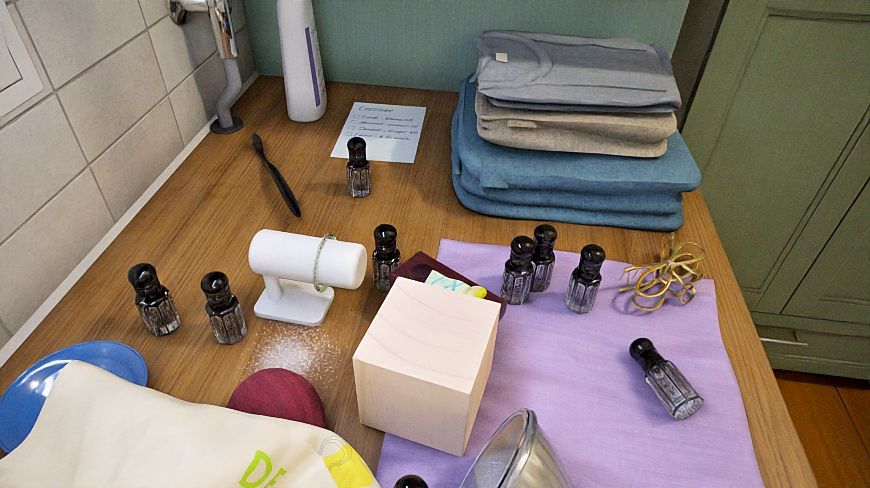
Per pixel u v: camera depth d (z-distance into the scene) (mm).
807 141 1062
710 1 994
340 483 321
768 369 460
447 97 817
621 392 437
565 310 501
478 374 358
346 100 799
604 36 753
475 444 399
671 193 577
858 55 949
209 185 631
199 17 679
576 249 567
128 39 554
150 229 569
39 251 471
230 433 311
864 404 1485
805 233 1193
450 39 783
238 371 442
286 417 361
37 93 451
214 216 589
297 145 702
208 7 620
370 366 354
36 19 443
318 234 572
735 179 1136
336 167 667
